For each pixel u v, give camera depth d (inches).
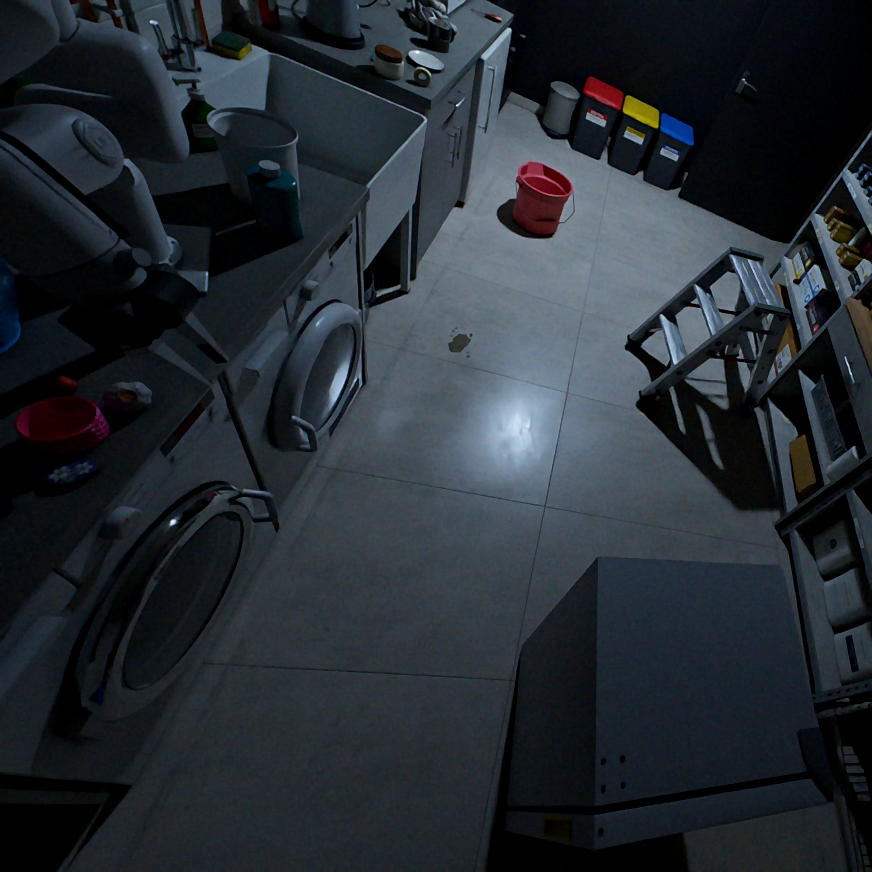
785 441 103.86
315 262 46.62
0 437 26.95
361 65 65.20
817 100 139.30
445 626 60.04
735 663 39.32
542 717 45.50
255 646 51.49
